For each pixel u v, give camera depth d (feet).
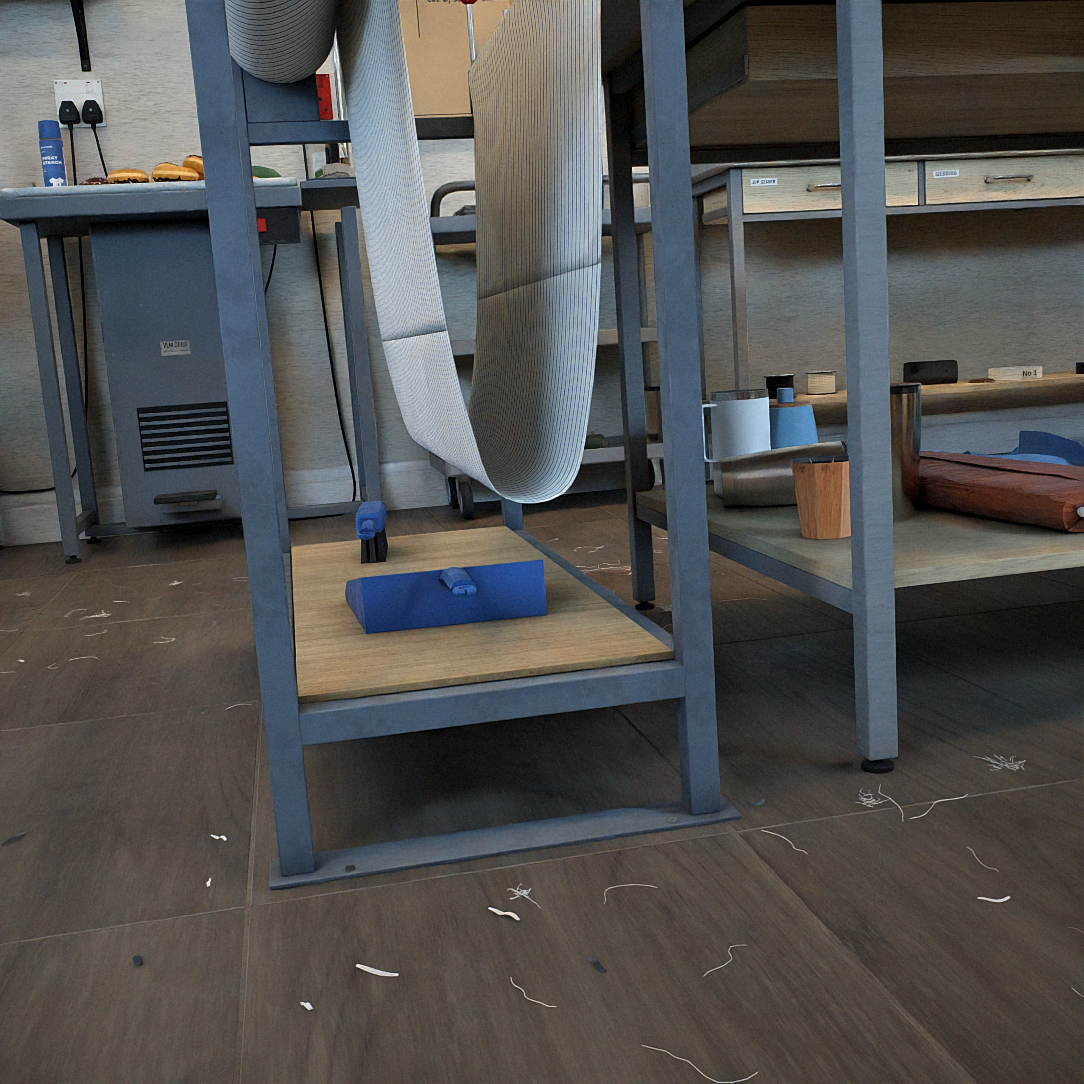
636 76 5.957
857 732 4.176
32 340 11.007
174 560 9.682
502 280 5.719
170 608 7.767
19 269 10.900
